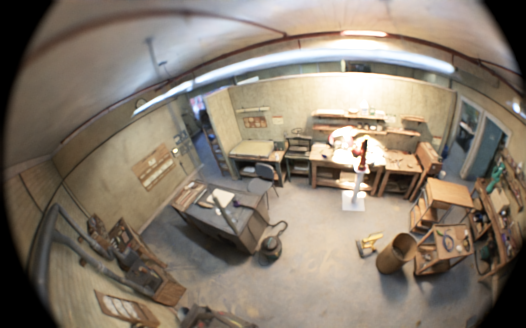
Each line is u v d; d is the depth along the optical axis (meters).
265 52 2.652
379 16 0.825
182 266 2.347
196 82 1.444
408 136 2.393
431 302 0.697
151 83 2.644
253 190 3.219
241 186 4.085
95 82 0.669
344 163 2.775
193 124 8.533
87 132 1.766
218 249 2.644
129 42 0.531
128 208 2.846
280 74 8.179
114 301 0.562
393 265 1.345
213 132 3.752
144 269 1.389
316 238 2.496
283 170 3.942
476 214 0.970
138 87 2.228
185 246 2.751
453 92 1.297
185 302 1.714
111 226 2.312
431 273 1.092
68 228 0.688
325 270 1.972
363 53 0.750
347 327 1.099
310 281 1.884
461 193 1.118
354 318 1.180
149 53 0.935
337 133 2.483
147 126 3.292
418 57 0.547
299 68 7.593
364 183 2.974
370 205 2.718
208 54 2.257
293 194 3.502
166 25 0.607
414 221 1.843
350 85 2.461
